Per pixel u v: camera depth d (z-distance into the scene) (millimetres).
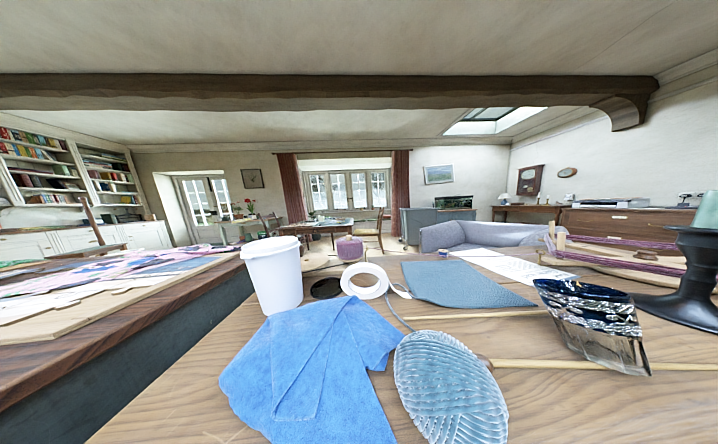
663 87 1481
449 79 1362
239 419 121
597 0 879
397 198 2811
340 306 224
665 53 1240
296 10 859
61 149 1897
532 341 174
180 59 1101
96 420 143
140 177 2578
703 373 136
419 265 392
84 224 1898
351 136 2461
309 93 1306
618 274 295
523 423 111
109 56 1057
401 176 2717
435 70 1297
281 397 122
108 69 1150
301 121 1966
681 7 932
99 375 147
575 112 2017
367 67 1237
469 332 190
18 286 244
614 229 1580
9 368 117
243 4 824
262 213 2828
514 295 253
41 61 1069
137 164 2539
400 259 446
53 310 184
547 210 2197
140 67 1147
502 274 329
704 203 181
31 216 1766
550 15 941
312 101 1382
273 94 1290
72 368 129
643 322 192
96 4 796
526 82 1405
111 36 941
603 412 115
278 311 233
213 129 2056
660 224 1339
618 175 1776
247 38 987
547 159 2397
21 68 1111
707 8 944
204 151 2568
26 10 806
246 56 1102
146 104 1334
